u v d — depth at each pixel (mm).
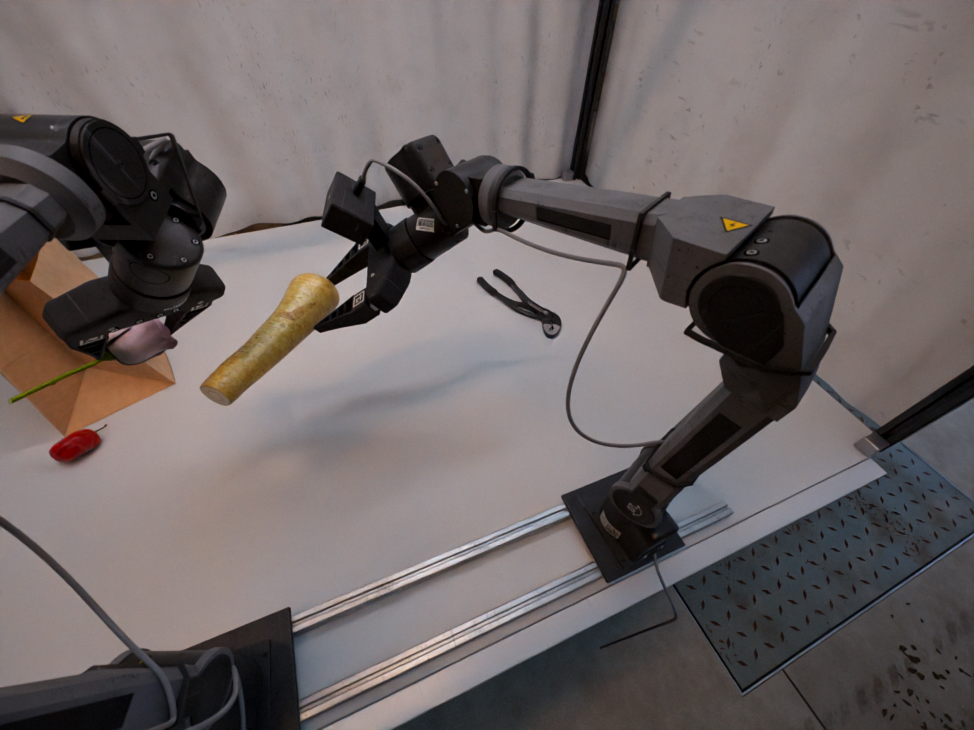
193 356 774
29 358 587
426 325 846
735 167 812
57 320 342
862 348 701
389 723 446
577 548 567
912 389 654
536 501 609
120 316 361
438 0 872
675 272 259
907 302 625
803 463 662
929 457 1532
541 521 573
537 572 546
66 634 488
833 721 1032
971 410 1680
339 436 671
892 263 633
